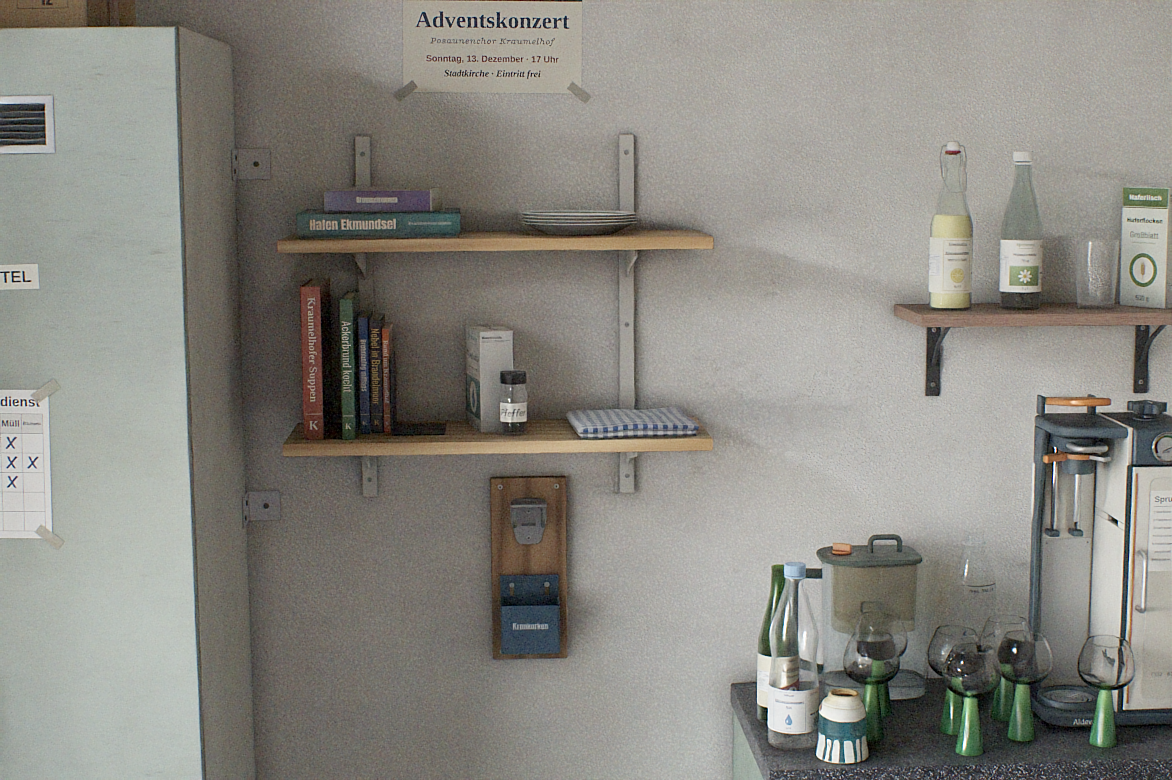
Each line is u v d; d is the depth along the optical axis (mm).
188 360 2505
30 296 2460
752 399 3092
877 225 3062
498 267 3038
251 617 3097
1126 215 3018
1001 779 2720
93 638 2530
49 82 2422
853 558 2994
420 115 2996
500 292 3044
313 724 3129
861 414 3106
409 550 3096
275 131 2987
